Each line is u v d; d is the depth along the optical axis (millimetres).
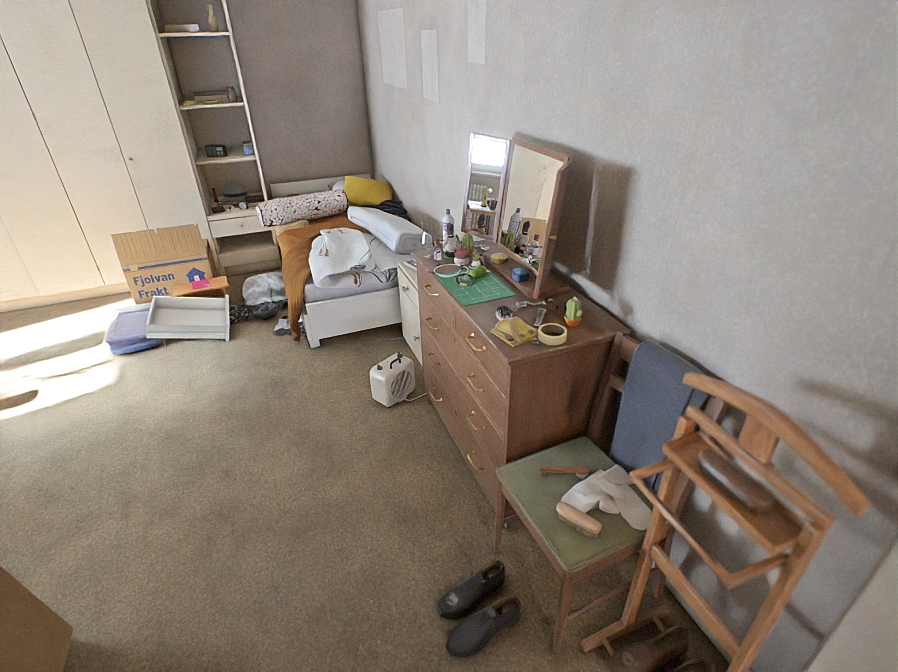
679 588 1348
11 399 2817
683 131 1336
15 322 3581
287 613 1751
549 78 1845
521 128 2102
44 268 3626
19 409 2740
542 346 1601
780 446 1262
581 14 1612
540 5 1803
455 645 1613
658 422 1530
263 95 4142
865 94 935
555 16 1737
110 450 2456
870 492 1078
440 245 2921
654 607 1714
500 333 1649
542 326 1649
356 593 1809
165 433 2554
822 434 1152
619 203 1632
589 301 1857
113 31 3161
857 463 1091
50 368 3075
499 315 1739
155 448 2462
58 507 2164
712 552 1569
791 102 1062
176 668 1605
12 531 2063
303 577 1865
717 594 1587
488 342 1651
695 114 1290
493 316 1774
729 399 1063
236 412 2685
